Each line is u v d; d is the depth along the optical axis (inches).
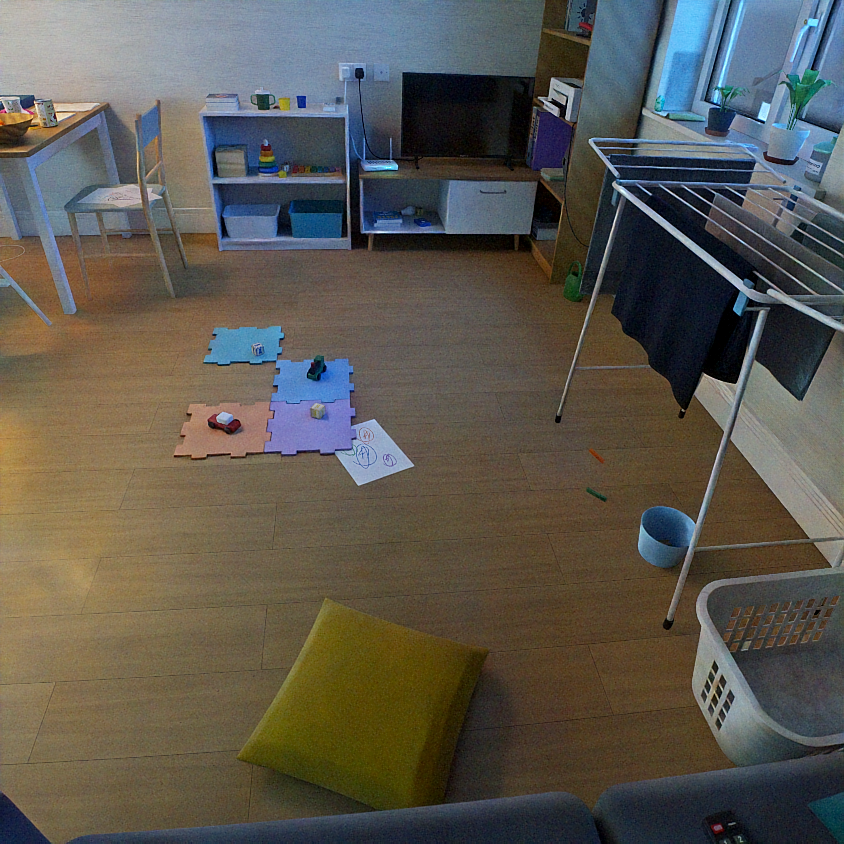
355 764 46.40
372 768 46.17
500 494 77.54
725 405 89.72
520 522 73.76
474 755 51.46
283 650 58.72
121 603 62.04
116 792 47.64
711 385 93.09
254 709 53.86
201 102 129.79
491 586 65.94
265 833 31.18
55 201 138.26
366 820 32.02
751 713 44.77
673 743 52.78
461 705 51.87
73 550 67.24
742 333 49.24
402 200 146.48
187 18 120.16
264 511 73.44
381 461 81.68
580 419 91.20
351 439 84.98
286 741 47.70
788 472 76.96
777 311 56.78
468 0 123.92
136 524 70.81
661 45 103.66
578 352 80.99
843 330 36.22
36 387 92.09
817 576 55.05
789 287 54.74
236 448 81.99
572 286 122.04
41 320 108.95
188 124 132.10
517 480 79.78
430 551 69.55
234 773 49.39
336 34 125.06
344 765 46.42
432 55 129.46
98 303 115.00
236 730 52.26
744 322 48.84
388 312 116.37
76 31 118.99
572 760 51.38
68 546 67.66
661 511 70.94
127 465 78.90
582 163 115.41
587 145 113.46
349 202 134.22
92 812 46.33
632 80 107.29
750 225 59.83
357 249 141.24
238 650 58.48
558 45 129.52
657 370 60.38
